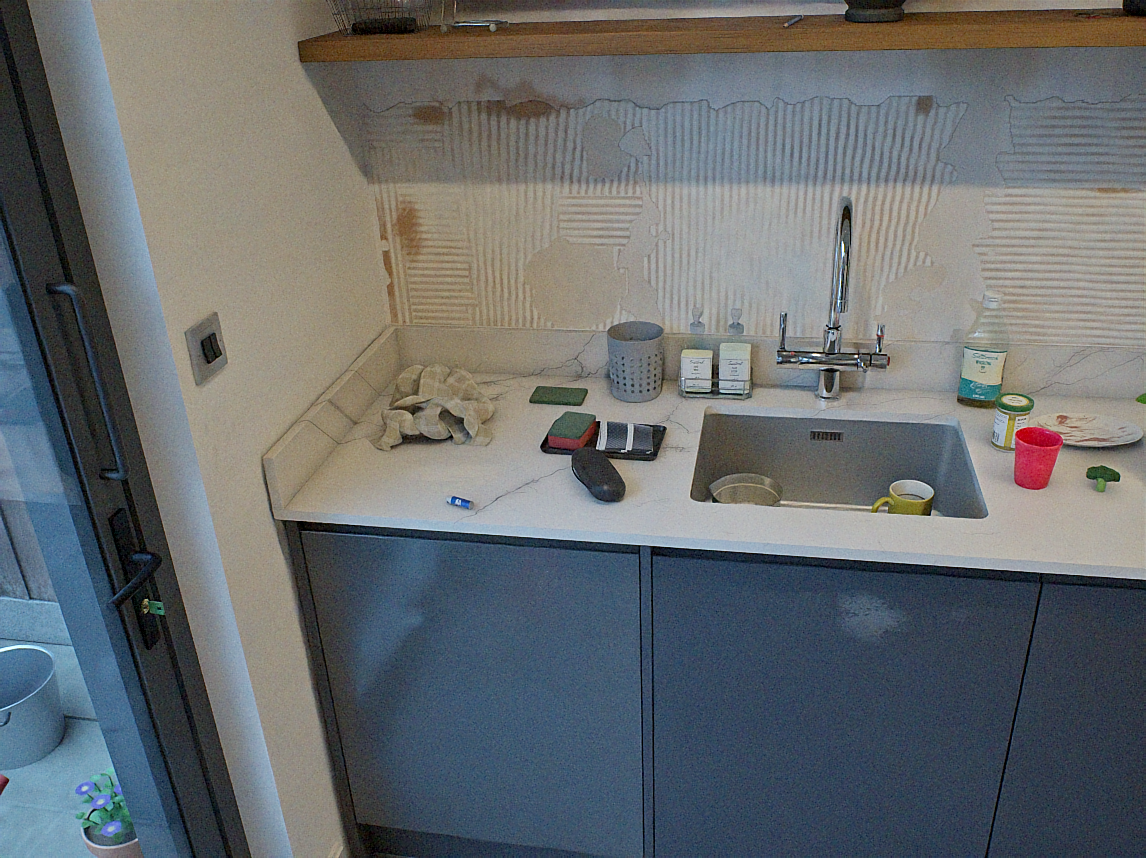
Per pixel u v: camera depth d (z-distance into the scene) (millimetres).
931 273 1961
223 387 1582
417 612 1808
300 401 1846
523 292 2141
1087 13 1576
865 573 1596
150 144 1367
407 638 1840
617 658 1768
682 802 1893
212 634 1678
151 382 1472
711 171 1952
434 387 2048
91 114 1300
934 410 1966
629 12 1853
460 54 1718
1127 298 1911
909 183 1892
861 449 2016
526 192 2042
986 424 1905
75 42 1261
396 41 1729
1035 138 1816
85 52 1264
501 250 2108
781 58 1839
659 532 1622
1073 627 1569
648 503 1703
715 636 1707
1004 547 1542
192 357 1483
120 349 1456
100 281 1411
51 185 1308
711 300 2070
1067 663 1600
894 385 2056
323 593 1830
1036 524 1595
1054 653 1596
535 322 2165
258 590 1724
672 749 1839
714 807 1884
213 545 1590
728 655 1719
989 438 1855
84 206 1363
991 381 1930
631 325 2089
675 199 1990
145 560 1502
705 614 1690
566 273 2104
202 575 1623
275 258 1727
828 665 1689
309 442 1822
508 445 1912
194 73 1461
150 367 1460
